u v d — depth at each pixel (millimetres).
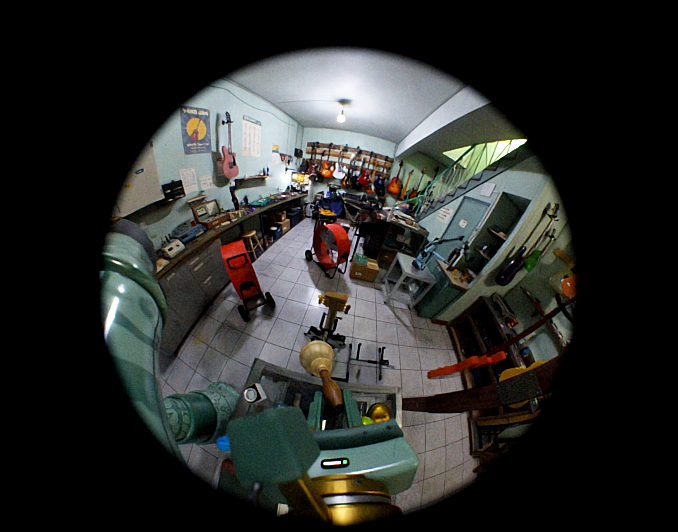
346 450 52
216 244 1132
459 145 1120
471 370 461
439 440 627
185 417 194
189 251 787
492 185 776
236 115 718
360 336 1437
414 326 1662
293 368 1061
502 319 927
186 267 812
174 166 492
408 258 1713
